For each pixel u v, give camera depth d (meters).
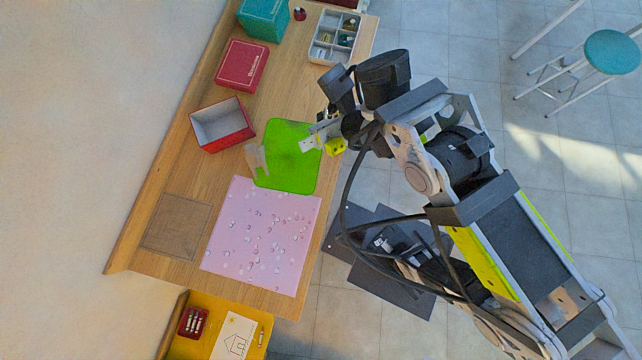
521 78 1.746
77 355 0.535
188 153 0.668
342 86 0.307
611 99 1.707
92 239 0.497
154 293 0.752
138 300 0.687
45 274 0.426
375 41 1.820
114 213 0.532
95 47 0.409
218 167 0.659
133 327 0.696
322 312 1.383
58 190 0.411
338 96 0.306
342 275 1.430
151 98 0.548
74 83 0.392
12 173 0.346
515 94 1.715
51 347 0.471
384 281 0.622
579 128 1.654
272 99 0.708
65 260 0.454
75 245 0.465
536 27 1.852
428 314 0.604
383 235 0.640
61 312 0.473
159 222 0.623
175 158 0.660
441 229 1.493
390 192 1.548
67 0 0.356
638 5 1.902
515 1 1.910
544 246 0.195
